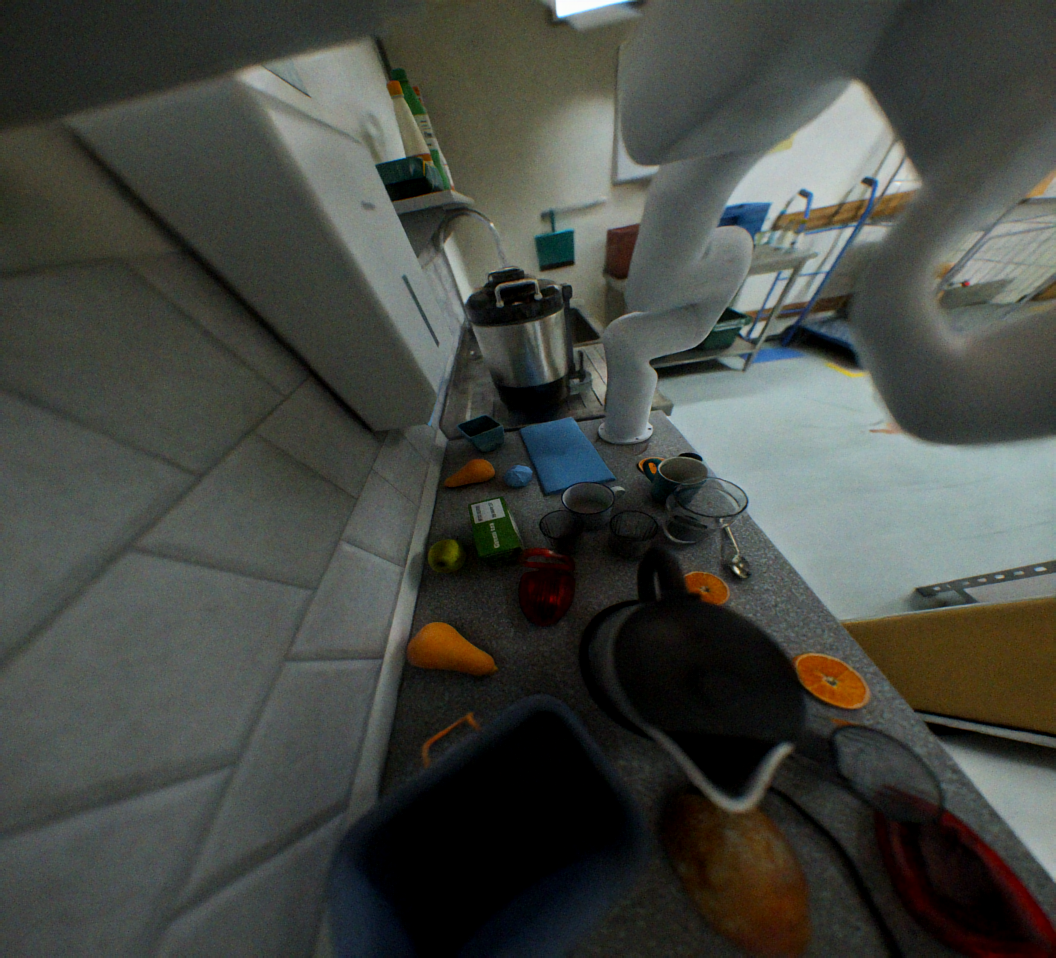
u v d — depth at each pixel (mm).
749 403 2049
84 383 173
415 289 408
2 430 143
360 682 322
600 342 1142
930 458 1498
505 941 185
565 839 238
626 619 227
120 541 173
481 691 374
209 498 222
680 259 343
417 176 488
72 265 185
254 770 211
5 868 121
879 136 1615
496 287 567
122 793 154
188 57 127
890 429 1680
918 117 135
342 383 367
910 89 134
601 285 2169
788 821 267
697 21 149
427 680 392
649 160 227
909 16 126
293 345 320
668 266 351
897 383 145
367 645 344
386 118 946
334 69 638
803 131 1579
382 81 1000
